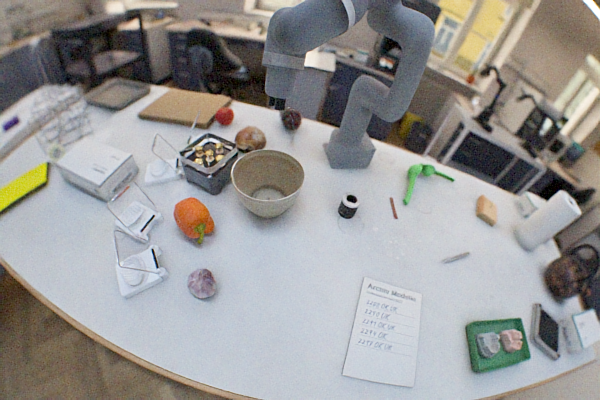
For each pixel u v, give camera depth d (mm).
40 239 198
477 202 835
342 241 519
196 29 966
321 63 1335
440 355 402
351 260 493
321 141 751
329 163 686
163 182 434
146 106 539
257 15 1917
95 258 261
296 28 250
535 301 591
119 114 502
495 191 971
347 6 257
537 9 1587
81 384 378
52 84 1030
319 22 259
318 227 521
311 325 372
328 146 687
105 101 508
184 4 1669
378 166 763
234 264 392
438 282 529
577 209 594
